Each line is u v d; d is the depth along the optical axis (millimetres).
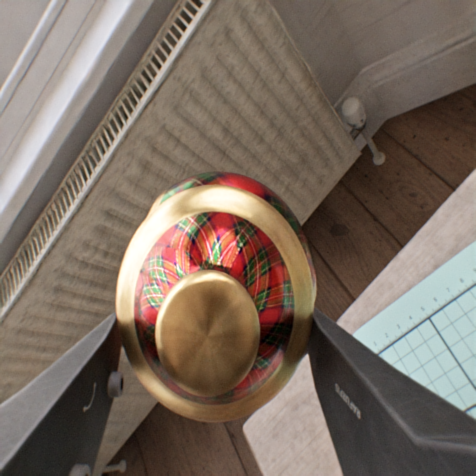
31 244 707
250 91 701
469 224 271
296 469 298
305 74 741
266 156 812
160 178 701
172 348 77
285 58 694
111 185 654
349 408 95
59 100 610
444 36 903
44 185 723
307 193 967
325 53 899
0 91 610
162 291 94
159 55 631
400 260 292
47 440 79
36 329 760
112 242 727
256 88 698
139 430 1392
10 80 602
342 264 1105
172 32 621
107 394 108
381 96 1049
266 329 95
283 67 710
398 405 79
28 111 637
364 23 876
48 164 630
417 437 71
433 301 269
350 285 1077
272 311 97
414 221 1020
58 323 774
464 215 274
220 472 1166
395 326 279
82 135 707
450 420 75
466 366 250
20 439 72
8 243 753
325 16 839
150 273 100
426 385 260
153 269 100
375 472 85
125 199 693
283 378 112
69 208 656
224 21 593
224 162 759
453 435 71
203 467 1204
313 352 117
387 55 958
